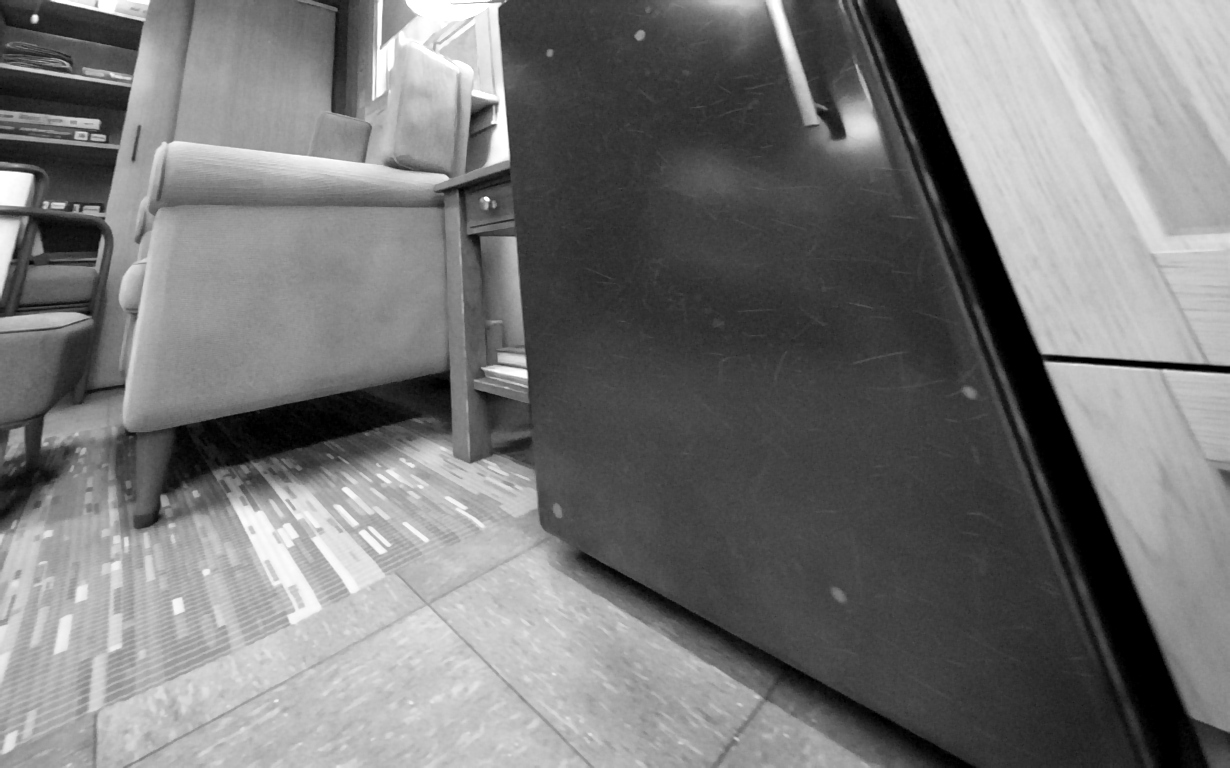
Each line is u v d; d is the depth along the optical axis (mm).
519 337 1413
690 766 346
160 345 776
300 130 2572
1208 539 283
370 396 1496
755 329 430
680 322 488
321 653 472
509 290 1480
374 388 1606
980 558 305
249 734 391
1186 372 297
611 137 595
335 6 2923
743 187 458
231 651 481
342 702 415
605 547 518
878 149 378
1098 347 324
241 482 884
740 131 468
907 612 327
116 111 2714
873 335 364
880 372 357
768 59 457
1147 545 298
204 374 799
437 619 509
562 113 672
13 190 1508
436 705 407
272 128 2483
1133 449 307
